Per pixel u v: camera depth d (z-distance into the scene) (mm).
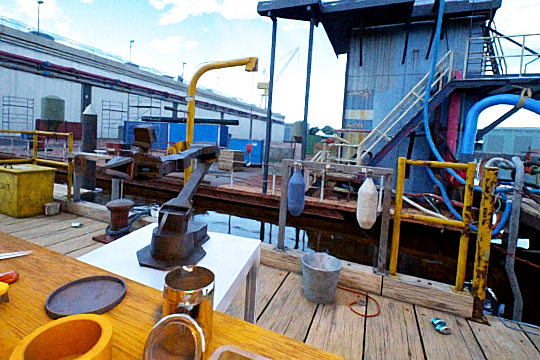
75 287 507
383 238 2124
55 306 450
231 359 325
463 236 1917
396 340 1626
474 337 1692
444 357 1516
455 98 8414
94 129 6873
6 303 455
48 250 656
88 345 362
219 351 323
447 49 8274
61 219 3389
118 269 765
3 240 697
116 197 3375
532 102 5989
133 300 482
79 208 3562
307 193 9201
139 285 531
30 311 439
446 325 1791
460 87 8240
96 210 3425
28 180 3363
